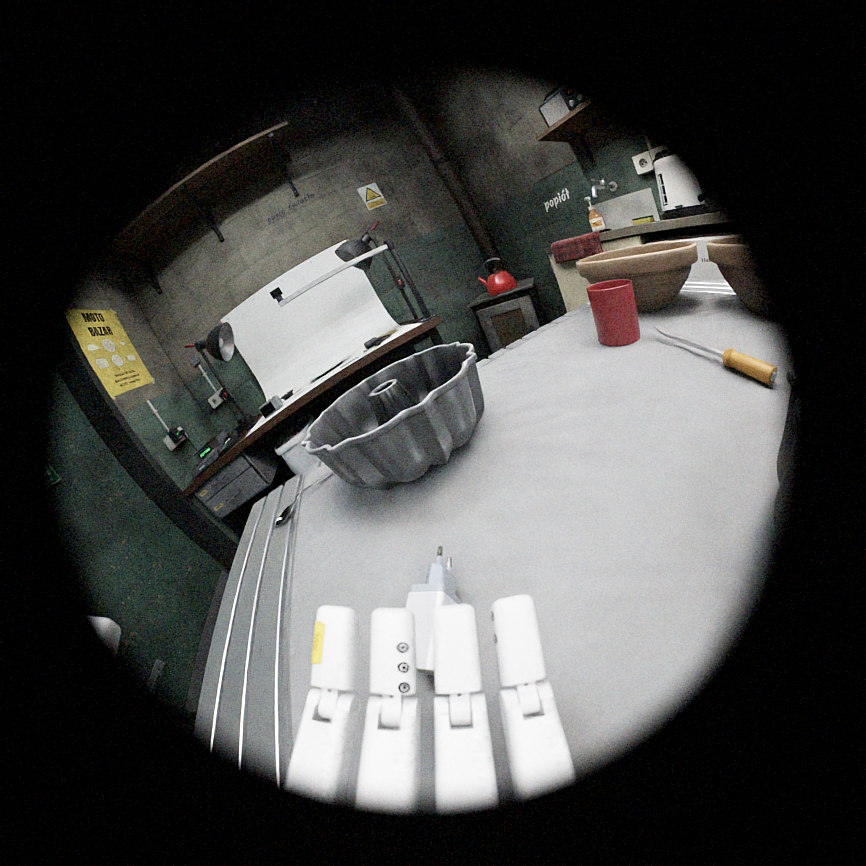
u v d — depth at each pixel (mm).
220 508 1145
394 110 1036
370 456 257
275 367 1553
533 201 1154
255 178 1006
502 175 1164
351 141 1098
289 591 245
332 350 1585
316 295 1470
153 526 850
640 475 168
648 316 364
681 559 103
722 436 136
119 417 747
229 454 1044
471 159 1228
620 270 329
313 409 1819
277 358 1540
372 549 252
